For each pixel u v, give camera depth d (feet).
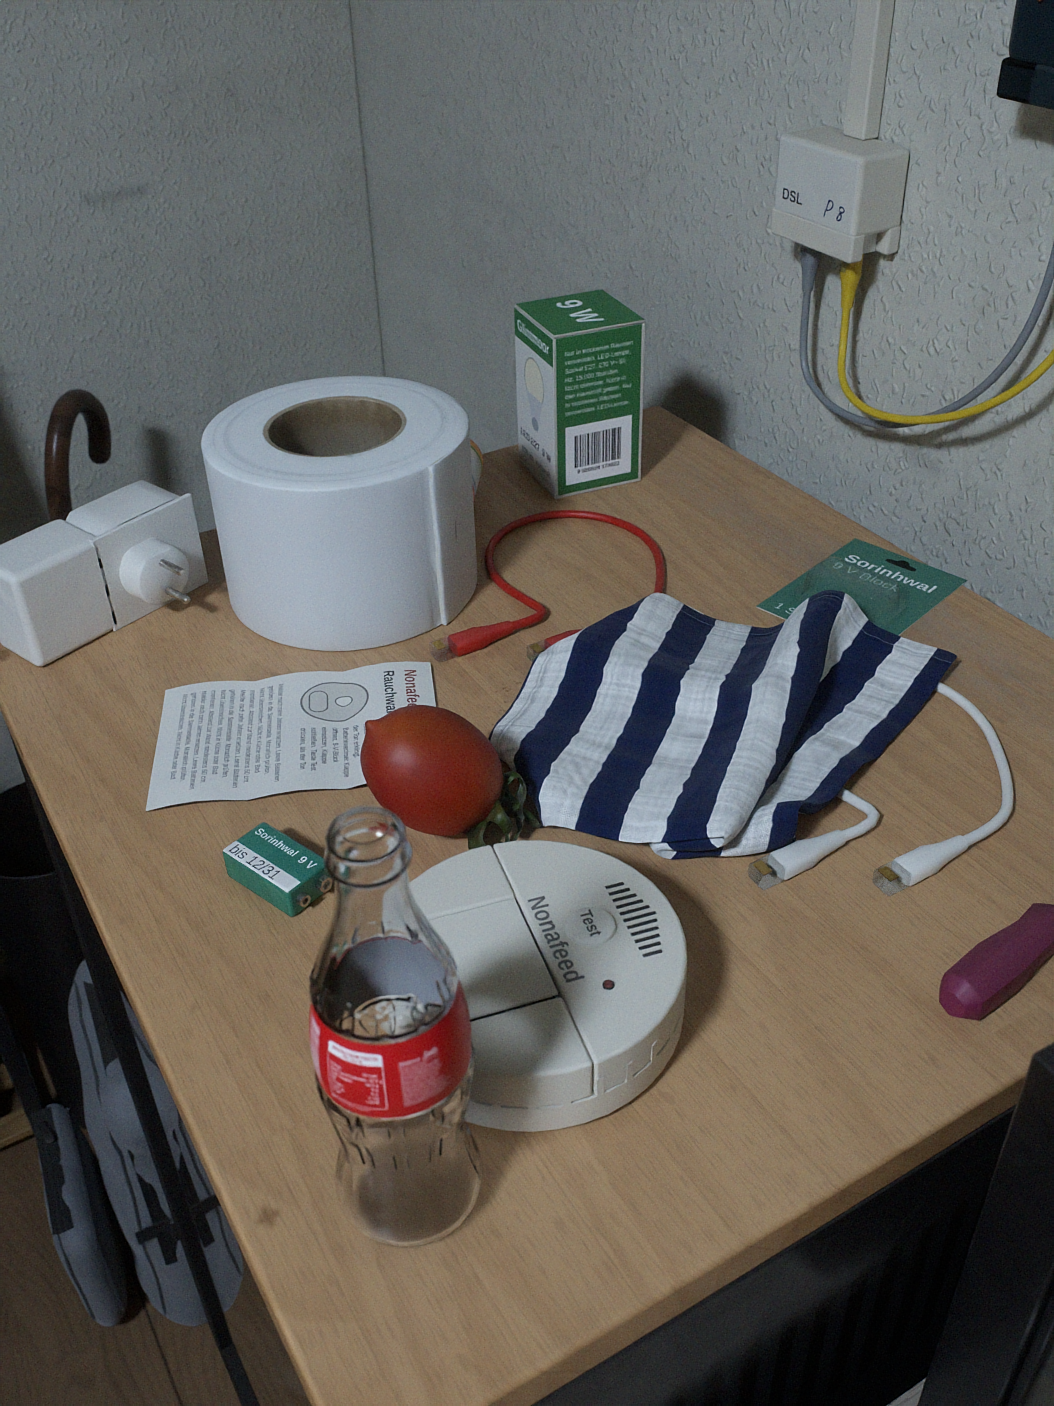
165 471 5.141
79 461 4.939
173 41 4.366
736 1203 1.517
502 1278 1.449
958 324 2.678
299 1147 1.592
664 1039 1.619
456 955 1.674
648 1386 1.539
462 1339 1.394
